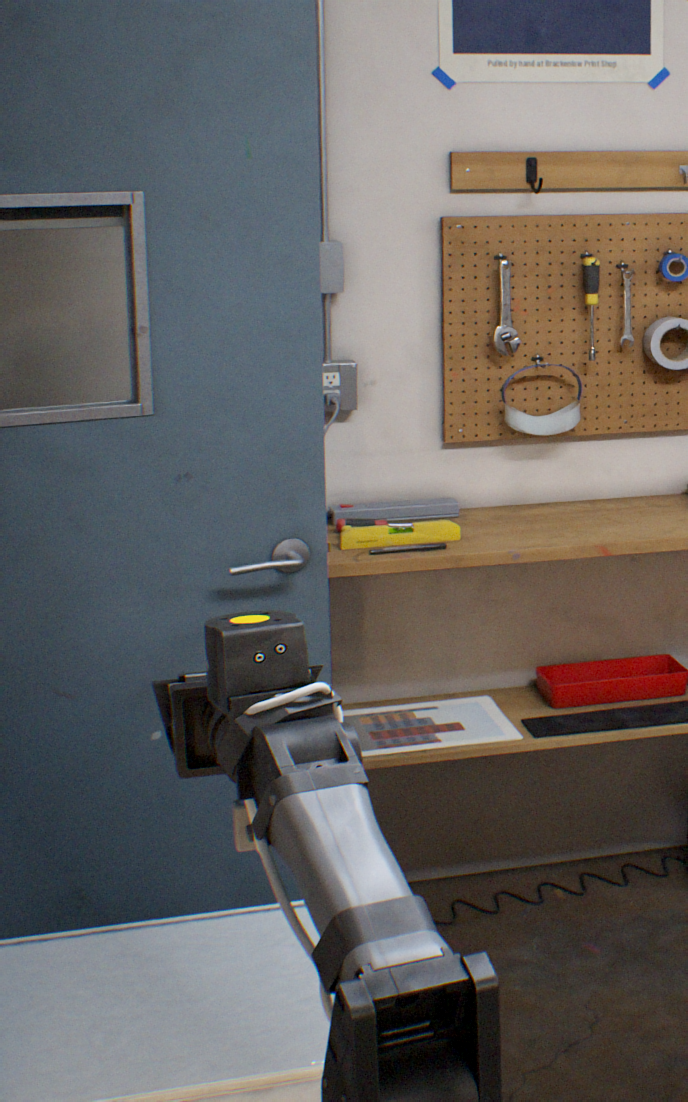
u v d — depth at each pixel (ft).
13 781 10.025
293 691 4.092
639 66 12.657
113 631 10.132
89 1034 5.925
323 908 3.624
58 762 10.126
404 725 12.514
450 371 12.587
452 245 12.407
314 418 10.457
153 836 10.482
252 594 10.485
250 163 9.989
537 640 13.312
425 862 13.388
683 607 13.648
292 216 10.162
